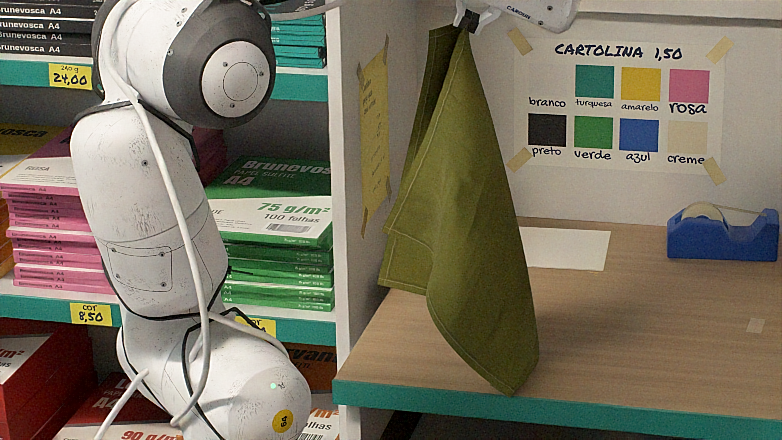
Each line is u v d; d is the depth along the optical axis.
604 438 2.134
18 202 2.307
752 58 2.377
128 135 1.513
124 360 1.718
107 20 1.578
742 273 2.315
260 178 2.394
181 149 1.556
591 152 2.480
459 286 1.948
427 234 2.017
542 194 2.521
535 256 2.382
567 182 2.505
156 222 1.540
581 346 2.107
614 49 2.419
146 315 1.598
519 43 2.449
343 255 2.181
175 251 1.558
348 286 2.198
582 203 2.511
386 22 2.299
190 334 1.655
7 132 2.543
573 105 2.462
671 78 2.413
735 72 2.390
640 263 2.355
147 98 1.534
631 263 2.355
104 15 1.581
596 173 2.490
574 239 2.439
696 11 2.353
